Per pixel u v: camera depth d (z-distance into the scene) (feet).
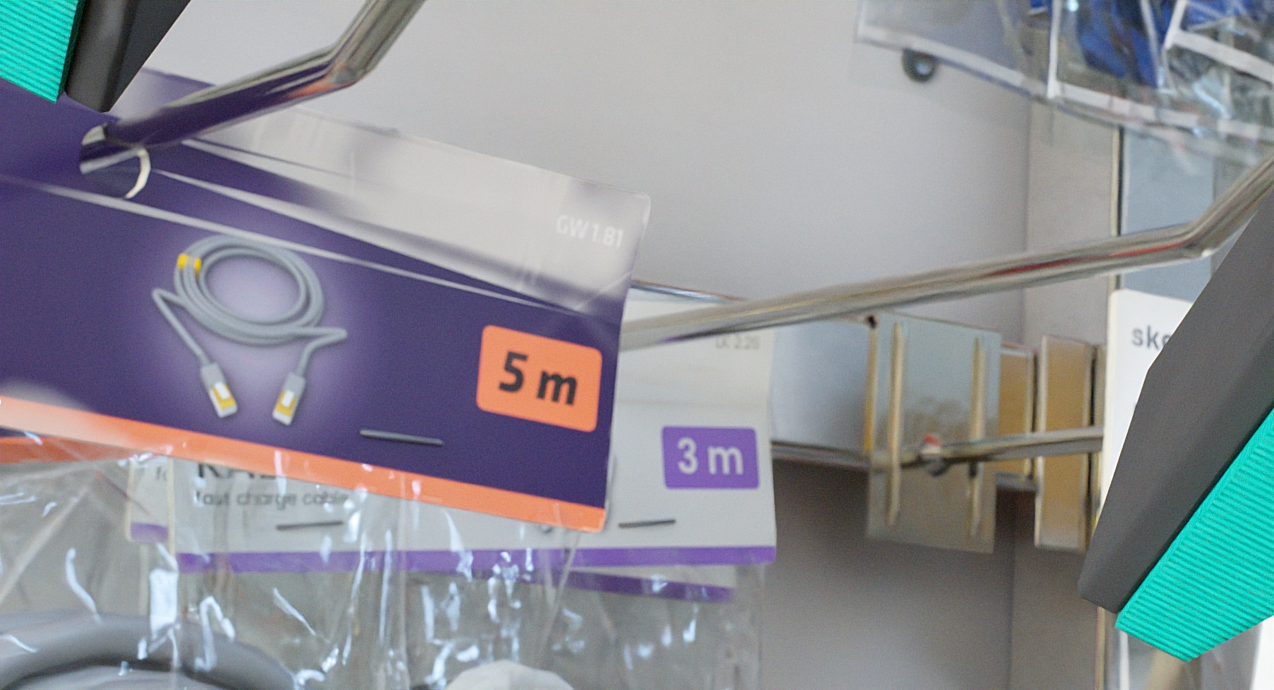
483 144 1.937
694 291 1.932
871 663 2.073
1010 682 2.133
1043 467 2.067
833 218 2.091
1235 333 0.379
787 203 2.070
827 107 2.097
